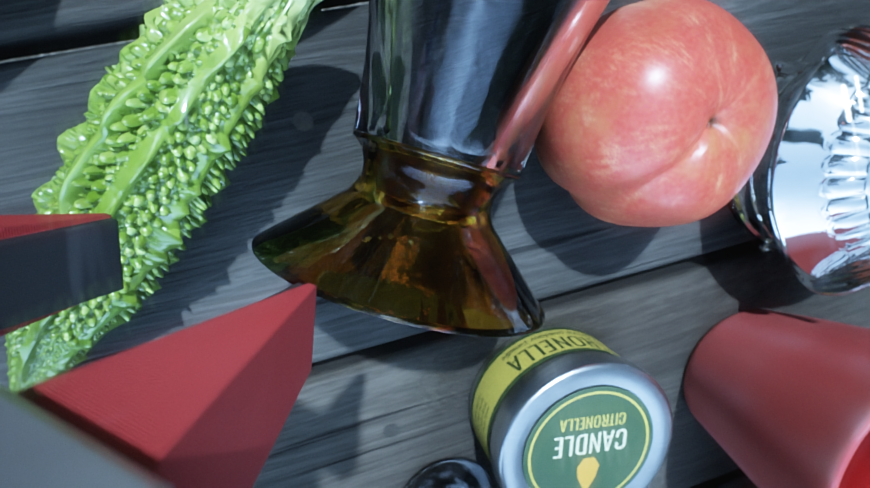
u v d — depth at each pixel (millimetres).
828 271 222
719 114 161
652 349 269
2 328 79
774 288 278
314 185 206
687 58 151
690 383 271
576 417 209
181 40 130
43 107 177
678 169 163
